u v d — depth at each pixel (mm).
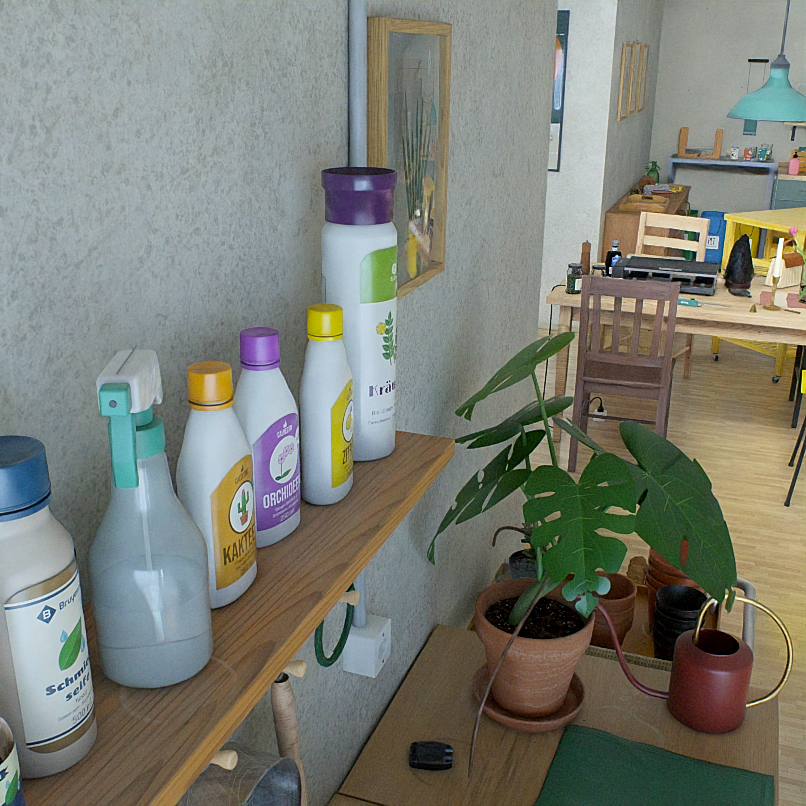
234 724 614
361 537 824
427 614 1656
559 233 6480
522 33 1758
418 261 1304
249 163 871
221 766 816
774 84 4228
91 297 683
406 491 911
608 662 1601
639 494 1288
